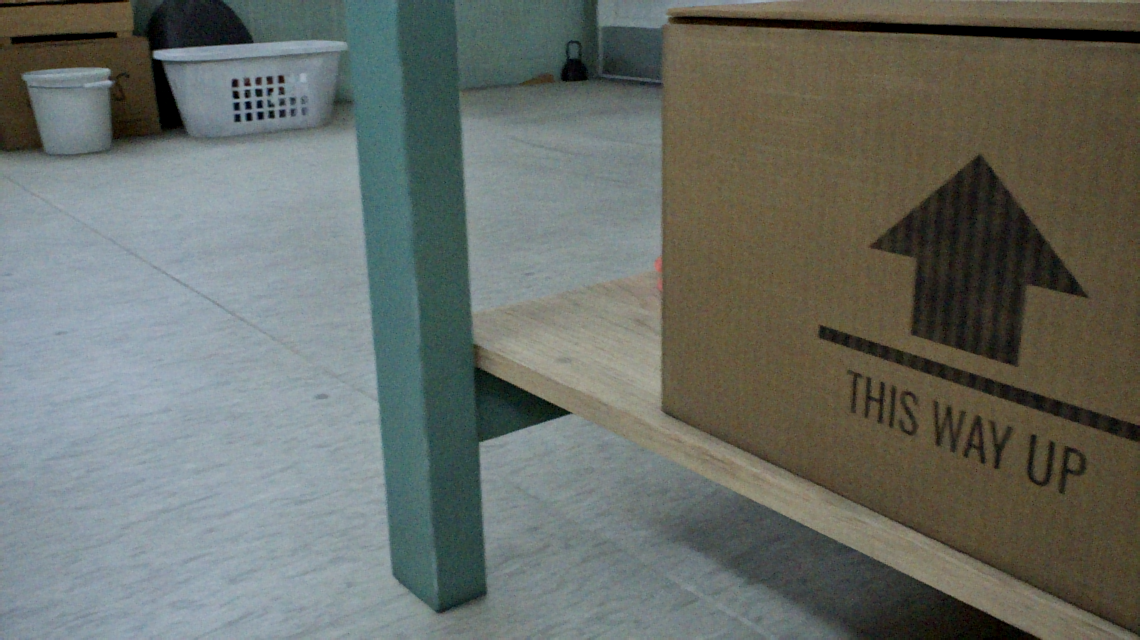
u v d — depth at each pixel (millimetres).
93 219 2180
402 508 830
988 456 471
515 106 3725
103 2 3391
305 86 3510
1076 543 445
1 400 1260
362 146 761
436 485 792
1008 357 453
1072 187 417
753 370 582
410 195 724
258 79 3257
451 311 764
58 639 803
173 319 1537
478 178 2490
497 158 2739
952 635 779
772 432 580
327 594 851
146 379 1313
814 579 853
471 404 793
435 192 735
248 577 878
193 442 1133
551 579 864
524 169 2583
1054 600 457
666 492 999
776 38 524
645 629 796
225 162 2789
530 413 860
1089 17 404
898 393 505
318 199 2311
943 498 495
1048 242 429
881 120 483
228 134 3218
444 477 794
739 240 571
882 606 816
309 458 1089
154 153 2959
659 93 3976
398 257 752
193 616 827
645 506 975
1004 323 452
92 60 3155
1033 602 461
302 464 1076
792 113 524
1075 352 429
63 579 883
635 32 4293
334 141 3079
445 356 770
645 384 702
